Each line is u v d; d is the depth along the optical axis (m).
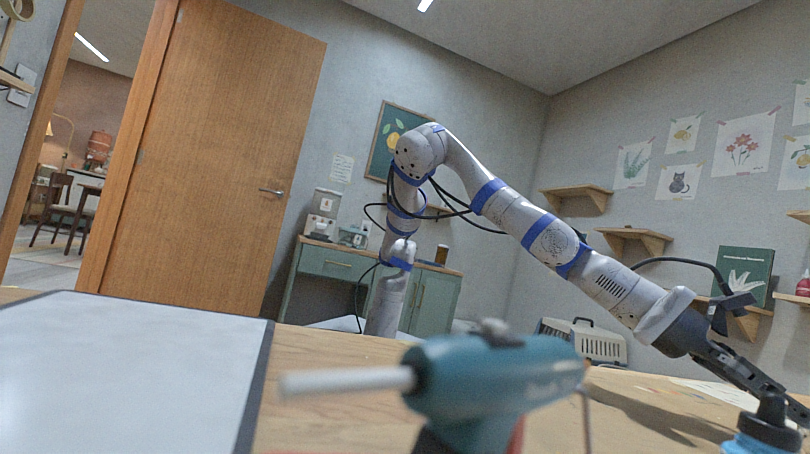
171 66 1.909
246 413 0.225
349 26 2.386
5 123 0.984
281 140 2.108
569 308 2.277
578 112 2.625
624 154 2.164
